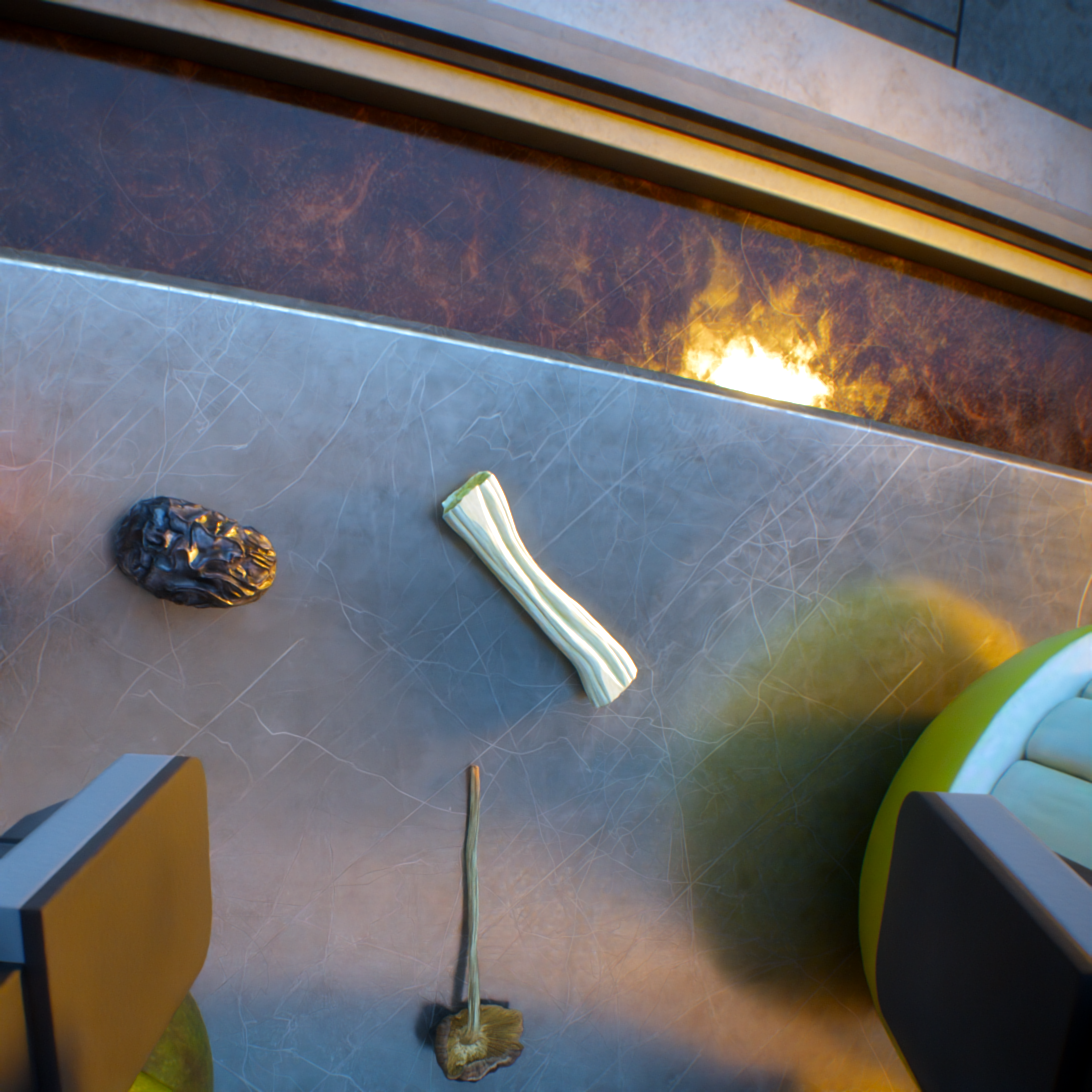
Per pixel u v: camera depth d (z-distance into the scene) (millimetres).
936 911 90
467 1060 275
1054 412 967
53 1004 76
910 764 278
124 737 236
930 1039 90
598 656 261
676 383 263
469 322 775
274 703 245
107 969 85
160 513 215
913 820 97
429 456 245
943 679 307
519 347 249
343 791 254
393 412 240
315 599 243
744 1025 308
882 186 808
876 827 285
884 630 296
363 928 263
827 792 301
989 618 308
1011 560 306
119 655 232
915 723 306
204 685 239
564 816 275
